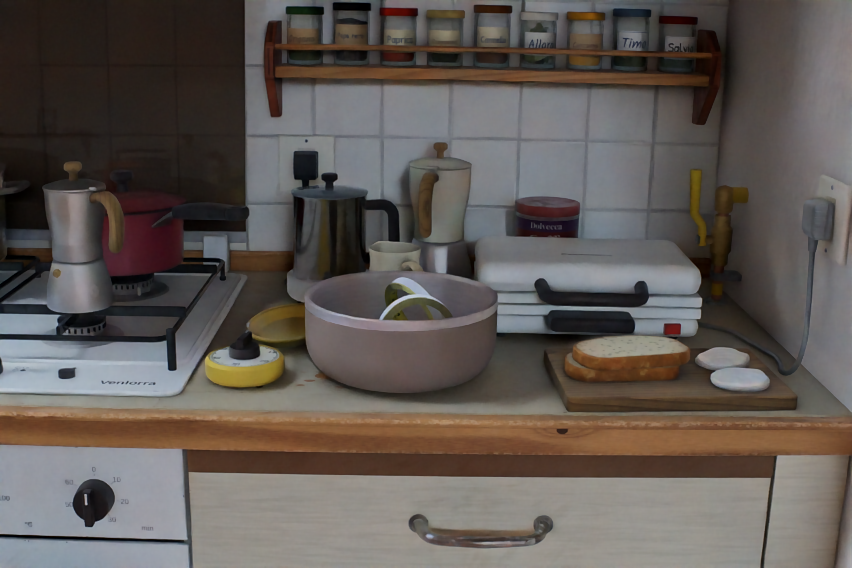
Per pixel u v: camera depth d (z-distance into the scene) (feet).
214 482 3.576
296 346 4.177
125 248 4.540
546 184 5.254
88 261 4.035
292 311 4.496
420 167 4.833
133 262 4.568
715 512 3.632
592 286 4.228
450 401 3.635
